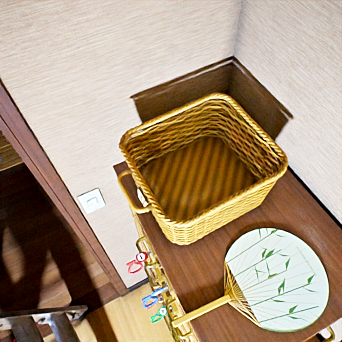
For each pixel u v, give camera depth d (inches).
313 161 30.37
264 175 31.30
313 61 25.49
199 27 30.29
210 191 32.32
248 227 30.44
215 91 38.41
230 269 28.24
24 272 86.16
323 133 27.69
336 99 24.96
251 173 33.30
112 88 30.75
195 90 36.57
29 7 22.30
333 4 22.04
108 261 60.83
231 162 34.16
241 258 28.73
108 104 32.00
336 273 27.97
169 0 26.80
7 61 24.30
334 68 23.97
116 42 27.34
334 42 23.10
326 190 30.43
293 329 25.62
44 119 29.78
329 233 29.92
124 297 81.82
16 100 27.04
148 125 30.03
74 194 40.55
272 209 31.38
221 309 26.65
